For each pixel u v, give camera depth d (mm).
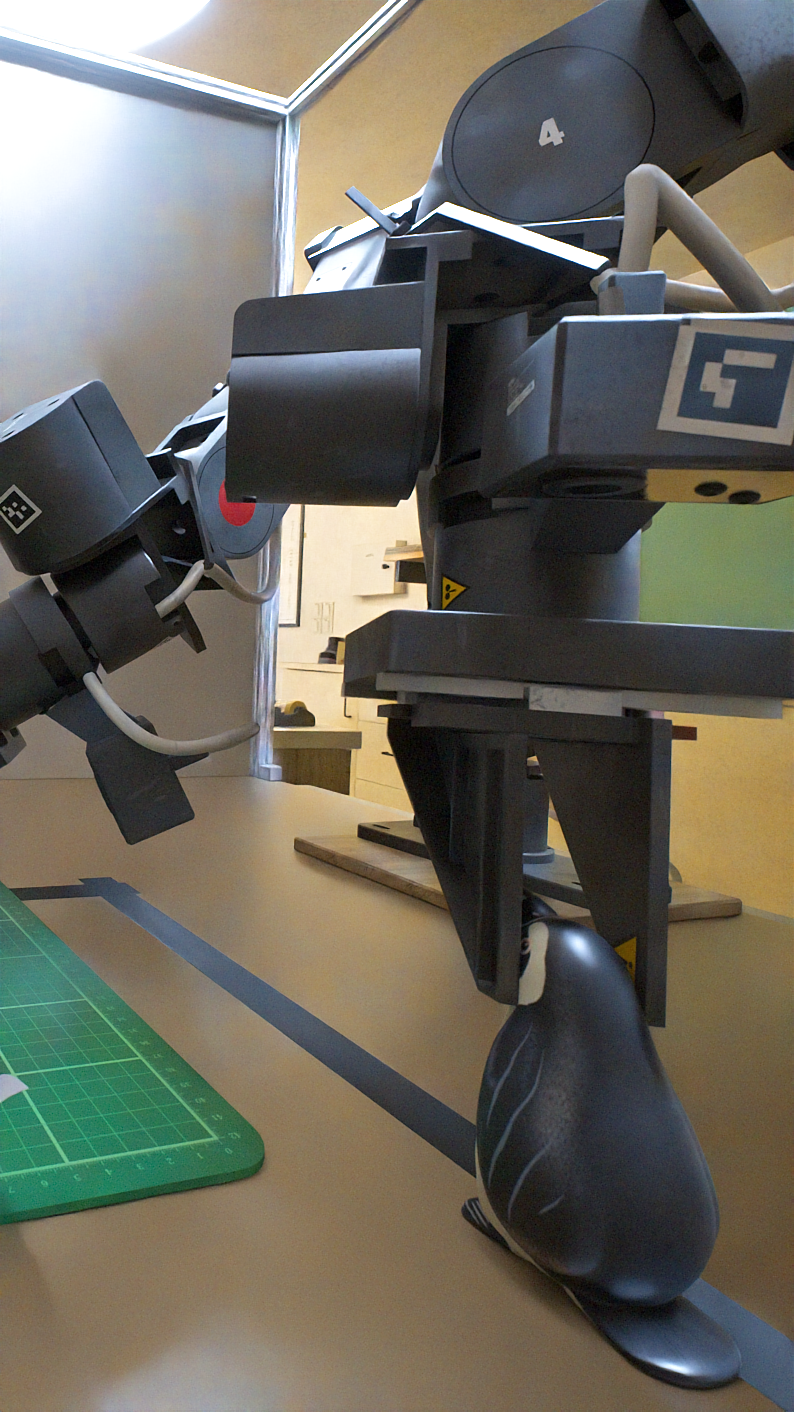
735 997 386
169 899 501
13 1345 180
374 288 258
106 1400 168
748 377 168
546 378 181
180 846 635
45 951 401
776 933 483
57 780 914
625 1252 185
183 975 386
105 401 348
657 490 196
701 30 242
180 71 931
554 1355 183
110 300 932
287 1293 198
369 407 256
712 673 215
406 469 261
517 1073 207
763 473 174
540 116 250
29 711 378
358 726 3608
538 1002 209
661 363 172
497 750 232
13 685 366
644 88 241
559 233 241
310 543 4626
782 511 2463
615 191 243
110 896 502
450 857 255
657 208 192
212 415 421
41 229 905
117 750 352
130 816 351
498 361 253
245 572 994
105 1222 219
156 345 951
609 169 244
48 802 787
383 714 269
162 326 953
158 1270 203
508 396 202
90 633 362
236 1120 264
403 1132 266
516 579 242
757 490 190
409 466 262
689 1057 325
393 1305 195
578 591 235
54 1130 254
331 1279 203
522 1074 206
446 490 262
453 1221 225
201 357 970
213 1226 220
